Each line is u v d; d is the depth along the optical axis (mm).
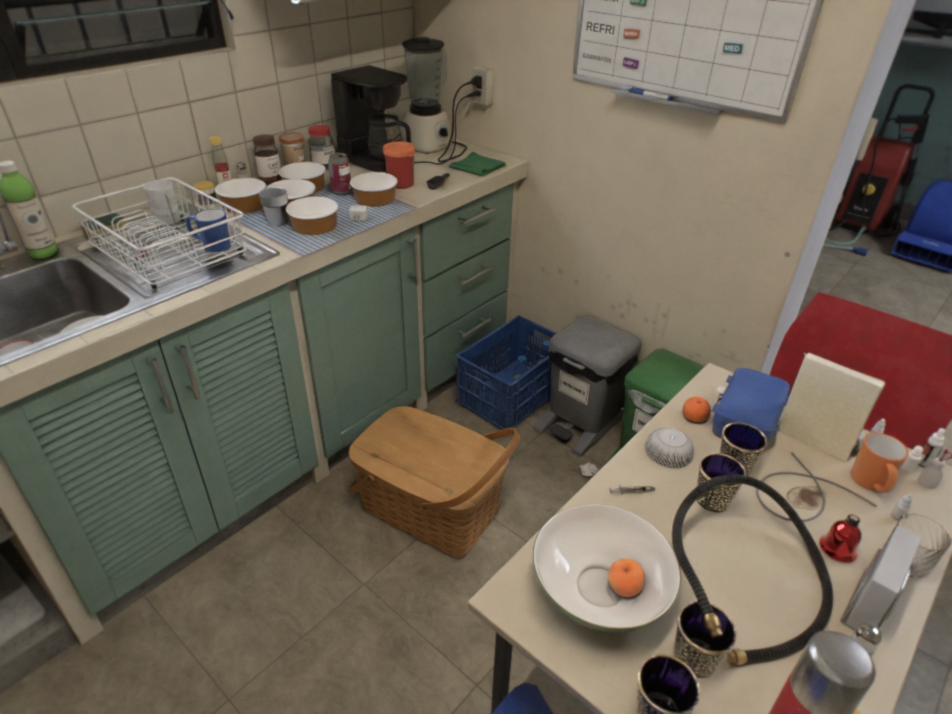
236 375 1876
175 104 2015
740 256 2090
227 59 2078
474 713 1737
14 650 1772
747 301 2140
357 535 2187
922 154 4021
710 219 2103
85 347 1496
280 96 2264
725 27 1825
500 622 1136
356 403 2335
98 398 1603
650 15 1944
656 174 2160
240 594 2008
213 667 1828
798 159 1856
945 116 3873
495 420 2626
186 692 1775
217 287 1706
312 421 2215
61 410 1541
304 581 2045
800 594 1191
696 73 1927
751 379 1567
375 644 1885
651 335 2453
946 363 1728
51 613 1857
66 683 1794
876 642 1036
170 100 1999
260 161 2194
